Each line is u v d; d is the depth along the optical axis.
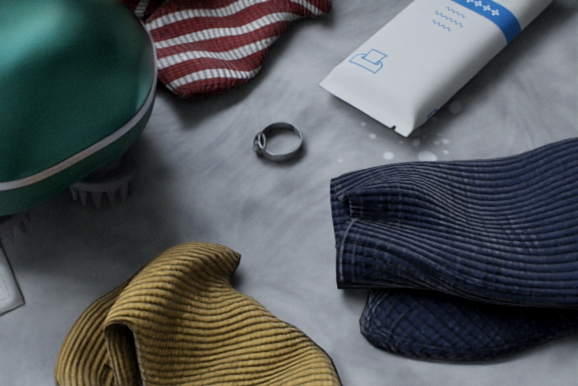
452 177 0.418
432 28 0.462
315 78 0.469
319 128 0.451
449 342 0.380
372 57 0.455
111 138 0.382
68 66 0.373
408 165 0.422
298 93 0.464
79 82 0.373
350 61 0.457
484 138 0.443
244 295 0.393
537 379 0.374
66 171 0.375
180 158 0.446
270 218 0.424
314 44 0.482
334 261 0.410
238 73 0.465
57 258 0.418
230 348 0.380
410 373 0.379
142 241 0.421
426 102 0.439
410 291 0.393
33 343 0.395
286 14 0.482
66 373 0.370
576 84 0.458
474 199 0.410
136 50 0.397
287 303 0.400
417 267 0.380
